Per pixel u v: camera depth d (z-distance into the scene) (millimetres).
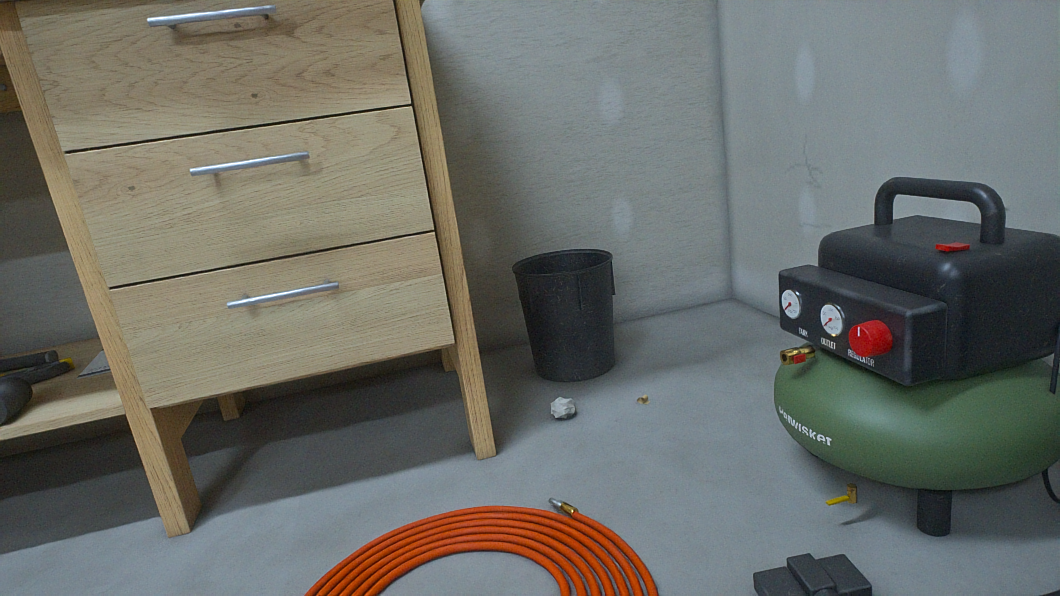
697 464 1114
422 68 1040
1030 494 922
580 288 1443
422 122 1059
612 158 1757
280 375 1082
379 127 1027
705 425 1239
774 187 1639
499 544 962
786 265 1655
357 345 1101
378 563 959
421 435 1365
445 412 1458
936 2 1097
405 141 1041
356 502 1150
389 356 1119
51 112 917
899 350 792
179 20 890
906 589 789
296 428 1487
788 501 983
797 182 1547
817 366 950
